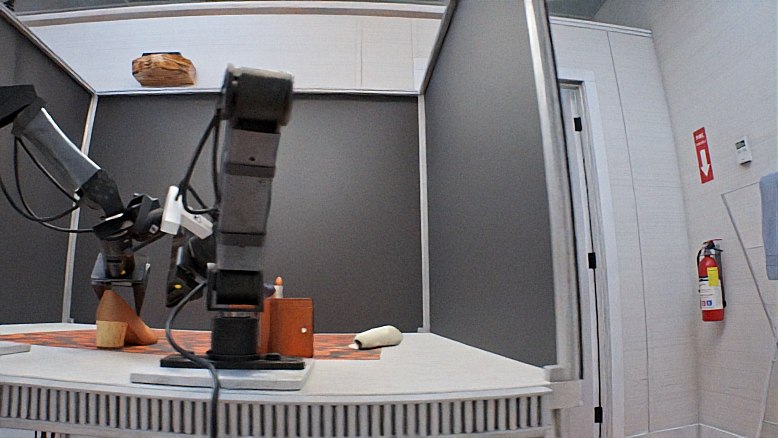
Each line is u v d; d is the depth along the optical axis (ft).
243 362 1.835
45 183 4.457
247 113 1.672
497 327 2.764
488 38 2.991
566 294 1.766
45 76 4.334
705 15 7.045
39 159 4.331
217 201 2.238
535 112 2.219
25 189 4.105
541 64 1.986
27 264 4.132
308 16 8.033
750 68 6.129
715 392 6.742
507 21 2.599
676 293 7.532
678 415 7.044
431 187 5.197
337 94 5.743
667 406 7.065
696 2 7.240
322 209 5.404
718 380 6.707
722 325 6.749
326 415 1.490
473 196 3.395
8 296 3.813
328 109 5.687
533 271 2.230
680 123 7.983
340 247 5.327
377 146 5.641
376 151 5.626
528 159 2.318
